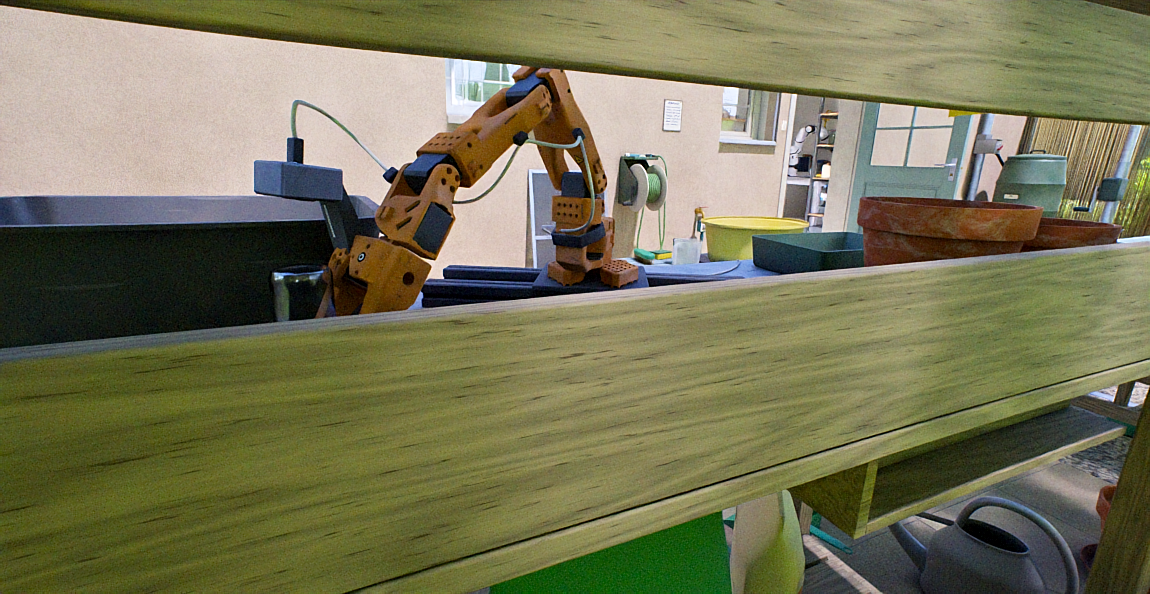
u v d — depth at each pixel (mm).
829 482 506
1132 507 705
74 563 182
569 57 212
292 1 169
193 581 199
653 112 3991
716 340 284
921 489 547
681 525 686
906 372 370
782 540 820
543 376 243
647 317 261
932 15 294
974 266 374
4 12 2453
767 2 246
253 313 424
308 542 214
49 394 167
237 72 2848
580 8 209
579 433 260
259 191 361
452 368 223
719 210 4490
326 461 210
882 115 5058
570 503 268
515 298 637
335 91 3064
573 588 615
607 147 3899
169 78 2737
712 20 236
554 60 210
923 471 579
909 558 1428
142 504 186
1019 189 5555
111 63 2634
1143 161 5714
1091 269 448
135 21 162
